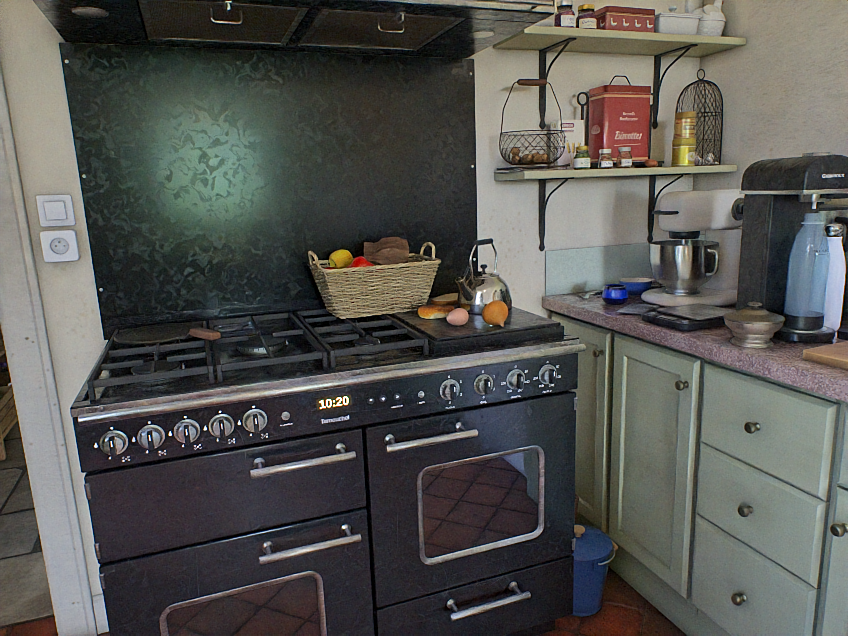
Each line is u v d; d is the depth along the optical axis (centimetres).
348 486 135.8
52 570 175.0
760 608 143.6
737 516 147.0
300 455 130.5
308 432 130.2
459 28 154.4
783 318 140.6
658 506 174.3
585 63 205.9
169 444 120.6
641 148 206.7
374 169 186.9
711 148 220.8
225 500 126.6
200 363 142.2
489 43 171.9
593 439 200.7
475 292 163.8
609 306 194.4
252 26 146.5
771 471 136.5
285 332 153.8
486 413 144.8
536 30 176.3
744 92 205.5
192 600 127.9
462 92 192.1
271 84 172.3
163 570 124.8
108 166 162.1
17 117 153.7
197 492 124.3
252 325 177.6
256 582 132.3
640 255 227.6
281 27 148.3
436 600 149.6
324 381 123.7
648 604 186.7
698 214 183.4
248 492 128.0
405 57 184.0
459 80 191.1
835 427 122.7
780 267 149.7
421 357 137.3
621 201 221.0
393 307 170.2
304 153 178.9
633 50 204.7
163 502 122.3
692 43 197.6
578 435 208.8
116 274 167.5
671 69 218.1
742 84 205.9
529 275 213.4
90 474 117.2
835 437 123.2
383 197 189.5
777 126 195.6
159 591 125.3
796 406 128.9
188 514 124.5
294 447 129.7
